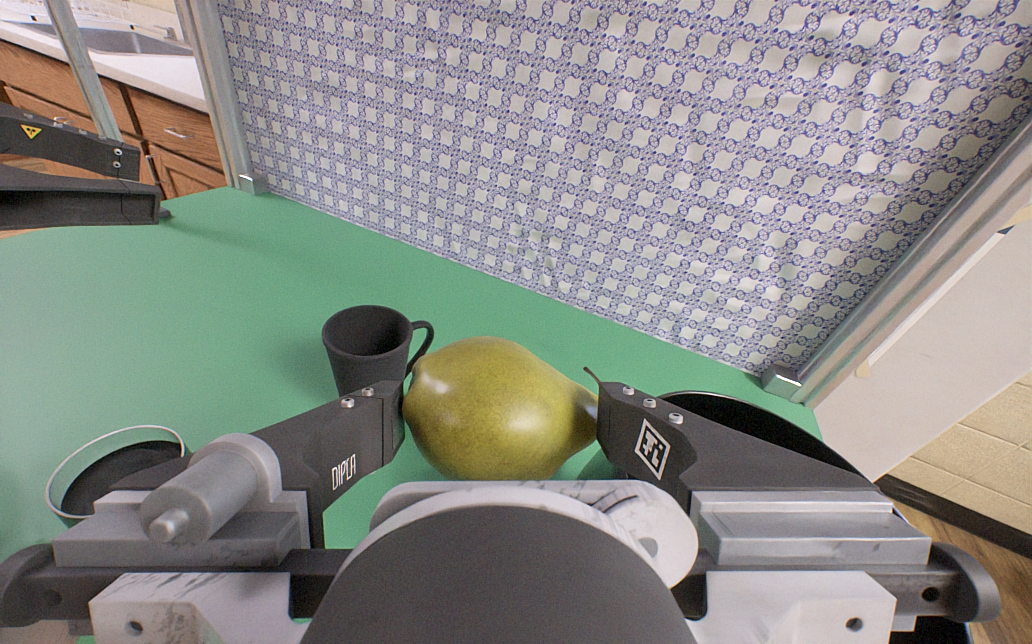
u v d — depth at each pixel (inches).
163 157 55.95
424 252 31.26
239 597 2.48
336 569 2.74
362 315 17.01
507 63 22.28
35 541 12.09
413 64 24.29
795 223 21.03
